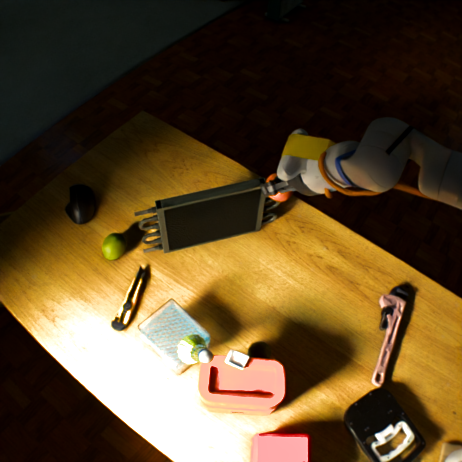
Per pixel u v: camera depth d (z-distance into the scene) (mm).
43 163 2285
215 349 971
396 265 1116
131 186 1234
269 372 844
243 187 1001
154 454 1474
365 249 1142
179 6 3358
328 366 954
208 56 2909
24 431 1475
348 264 1113
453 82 2939
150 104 2586
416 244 2070
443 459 804
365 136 566
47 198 1199
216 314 1022
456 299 1059
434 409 888
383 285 1080
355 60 2983
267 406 797
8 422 1488
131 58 2879
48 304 1011
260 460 764
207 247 1128
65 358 936
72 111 2537
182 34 3080
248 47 2998
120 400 889
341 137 2483
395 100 2733
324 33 3187
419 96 2785
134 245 1122
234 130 2473
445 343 986
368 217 2154
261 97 2660
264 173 2292
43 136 2409
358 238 1161
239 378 835
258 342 915
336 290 1069
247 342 984
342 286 1076
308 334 999
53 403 1558
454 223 2157
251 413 868
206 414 882
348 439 854
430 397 906
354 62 2966
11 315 1765
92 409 1560
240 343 982
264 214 1127
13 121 2487
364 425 846
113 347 960
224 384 827
